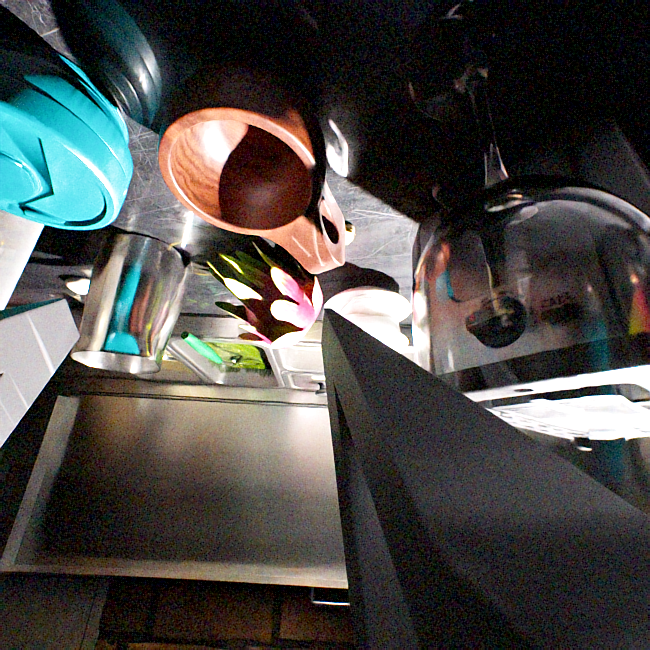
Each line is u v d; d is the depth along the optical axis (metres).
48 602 0.706
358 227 0.322
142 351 0.318
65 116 0.182
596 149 0.181
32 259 0.409
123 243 0.343
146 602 0.709
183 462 0.781
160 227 0.338
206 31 0.183
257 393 0.831
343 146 0.242
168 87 0.211
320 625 0.693
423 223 0.276
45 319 0.070
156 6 0.175
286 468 0.777
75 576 0.723
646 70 0.189
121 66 0.202
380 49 0.185
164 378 0.819
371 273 0.395
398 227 0.318
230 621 0.694
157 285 0.345
